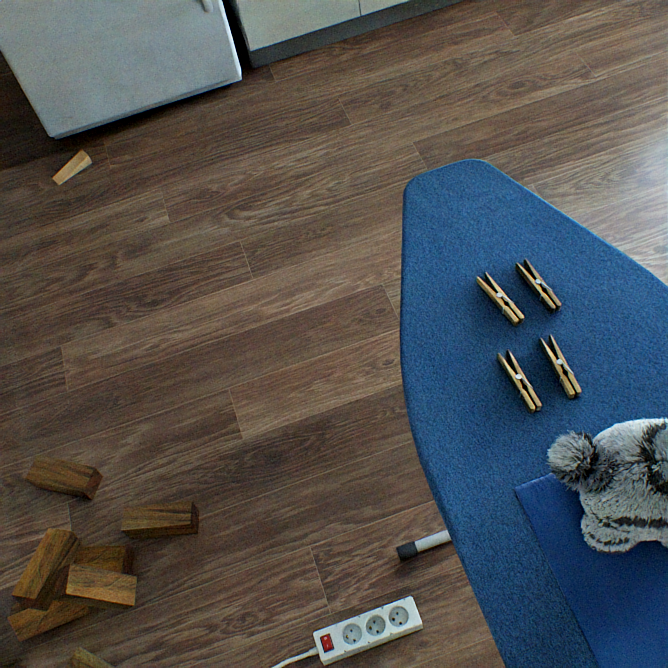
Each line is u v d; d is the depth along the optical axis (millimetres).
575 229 896
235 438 1783
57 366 1960
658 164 2058
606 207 2003
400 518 1630
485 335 835
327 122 2314
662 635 652
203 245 2115
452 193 950
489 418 782
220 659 1524
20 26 2008
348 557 1600
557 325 830
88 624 1596
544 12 2456
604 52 2320
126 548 1627
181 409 1843
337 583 1574
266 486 1709
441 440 776
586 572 687
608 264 863
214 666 1518
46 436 1852
